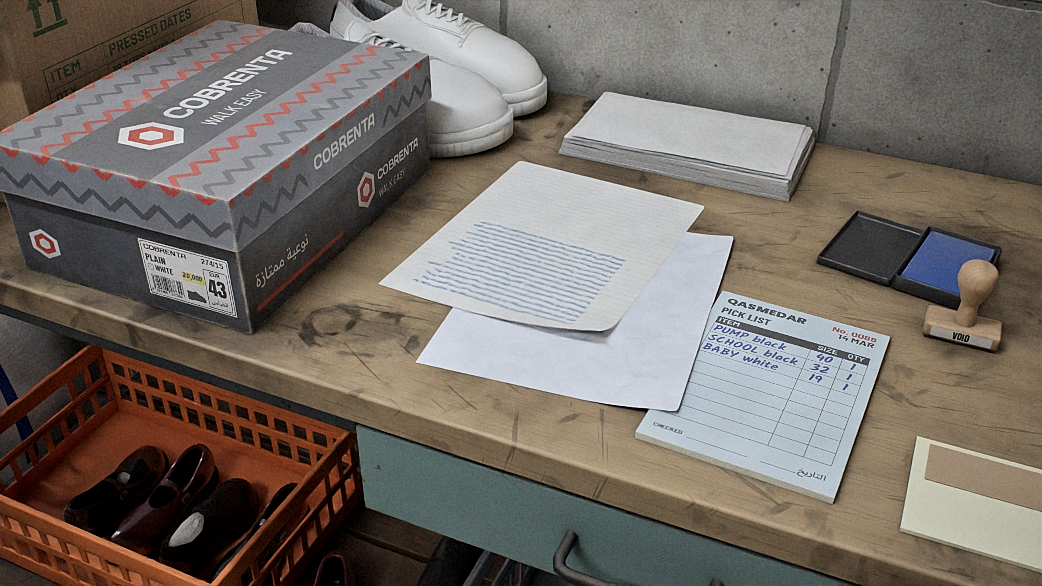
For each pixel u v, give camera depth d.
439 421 0.763
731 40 1.153
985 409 0.779
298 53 1.018
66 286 0.904
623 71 1.229
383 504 0.850
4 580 1.439
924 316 0.881
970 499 0.695
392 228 0.994
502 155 1.127
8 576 1.445
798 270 0.940
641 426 0.750
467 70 1.134
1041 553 0.654
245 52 1.019
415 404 0.777
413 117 1.028
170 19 1.077
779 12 1.113
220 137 0.857
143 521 1.471
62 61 0.957
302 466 1.600
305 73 0.975
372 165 0.972
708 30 1.158
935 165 1.122
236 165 0.815
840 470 0.713
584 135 1.120
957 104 1.085
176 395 1.648
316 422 1.525
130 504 1.536
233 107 0.908
